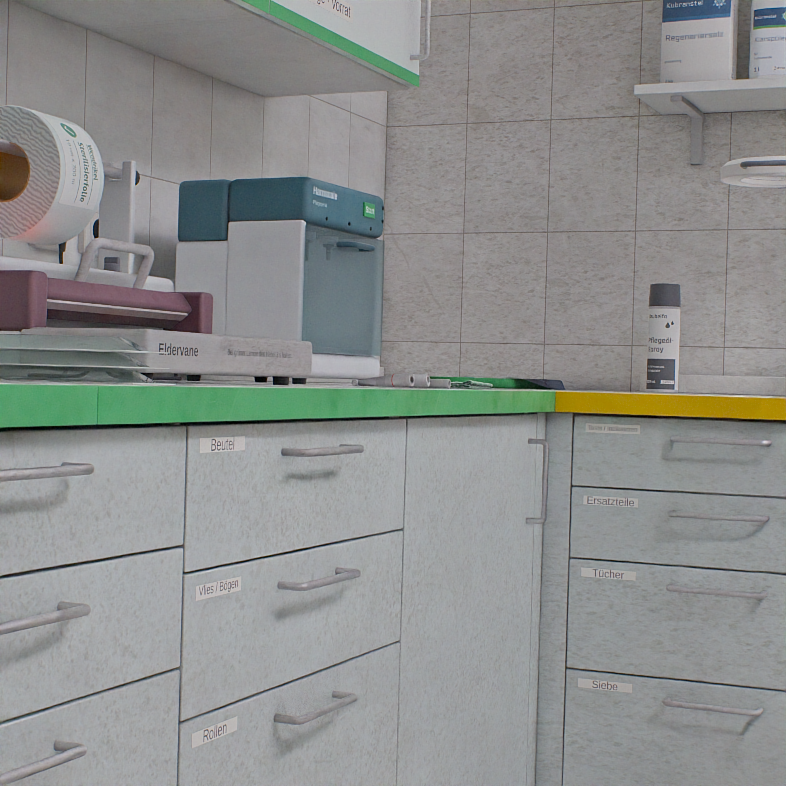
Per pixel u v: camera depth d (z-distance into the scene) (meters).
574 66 3.361
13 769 1.358
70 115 2.409
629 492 2.699
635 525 2.695
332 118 3.277
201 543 1.648
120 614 1.508
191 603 1.633
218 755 1.697
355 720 2.034
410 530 2.189
